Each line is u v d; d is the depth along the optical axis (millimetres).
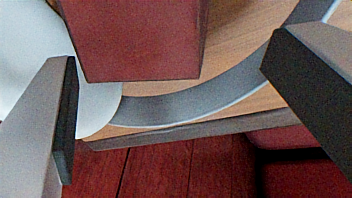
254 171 549
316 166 473
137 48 107
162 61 107
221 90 126
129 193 300
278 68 52
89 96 145
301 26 50
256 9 122
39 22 157
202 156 427
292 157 569
